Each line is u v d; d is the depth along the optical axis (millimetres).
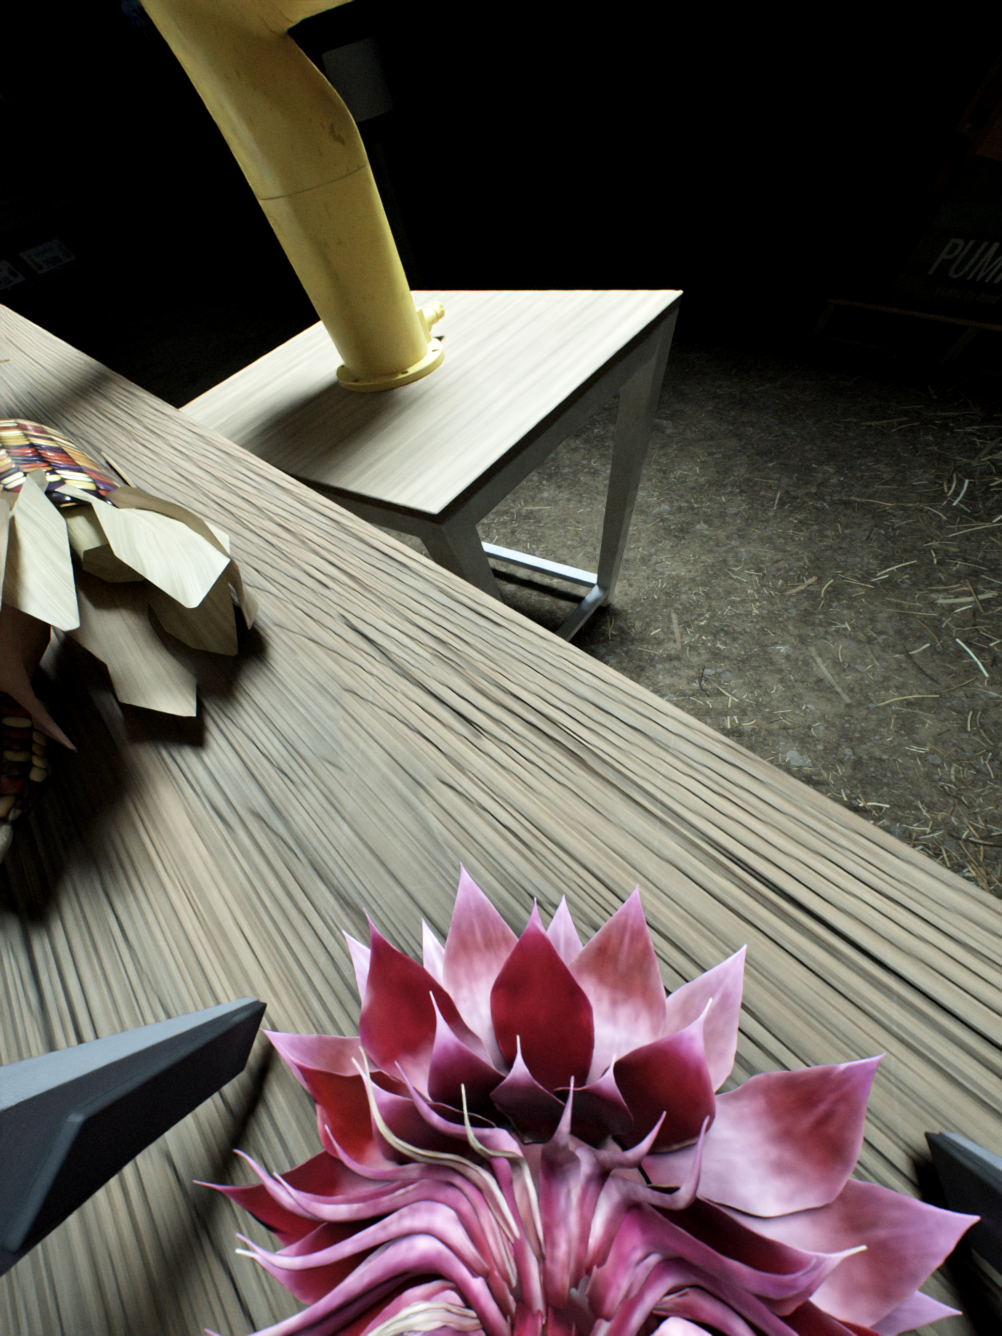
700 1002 59
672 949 69
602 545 837
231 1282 60
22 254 4030
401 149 1818
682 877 74
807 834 74
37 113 3793
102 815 103
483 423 359
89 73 7783
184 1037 54
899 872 69
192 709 104
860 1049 60
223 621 123
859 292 1438
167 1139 69
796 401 1402
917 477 1146
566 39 5675
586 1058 53
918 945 64
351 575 132
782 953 67
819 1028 62
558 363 388
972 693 842
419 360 422
